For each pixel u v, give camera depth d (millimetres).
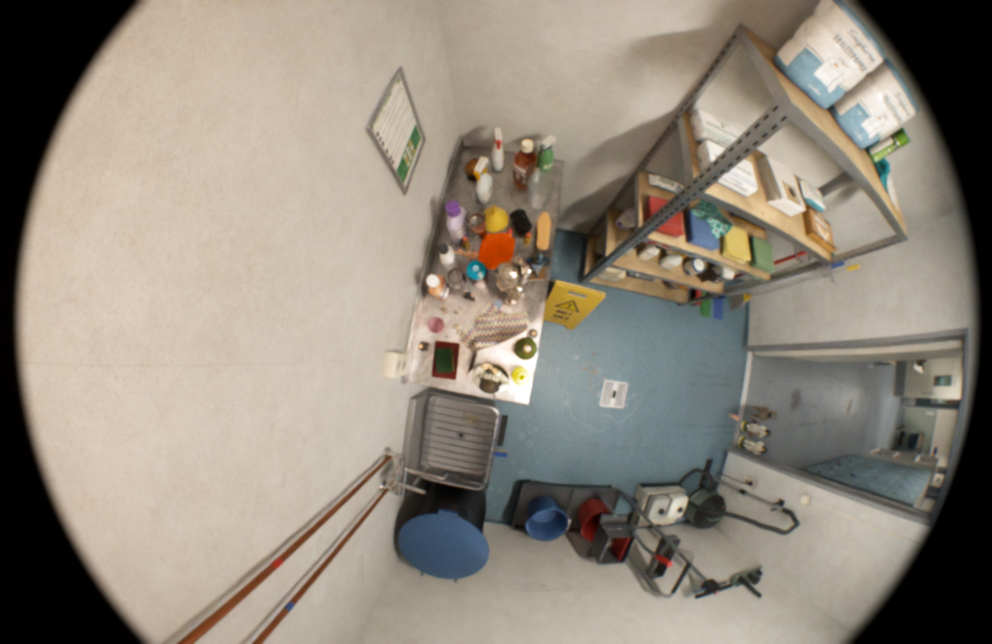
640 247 1574
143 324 139
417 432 1334
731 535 1420
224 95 156
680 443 1964
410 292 1033
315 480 503
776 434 1941
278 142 277
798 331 1393
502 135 1163
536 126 1063
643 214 1140
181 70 83
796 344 1396
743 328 2055
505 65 751
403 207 800
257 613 204
